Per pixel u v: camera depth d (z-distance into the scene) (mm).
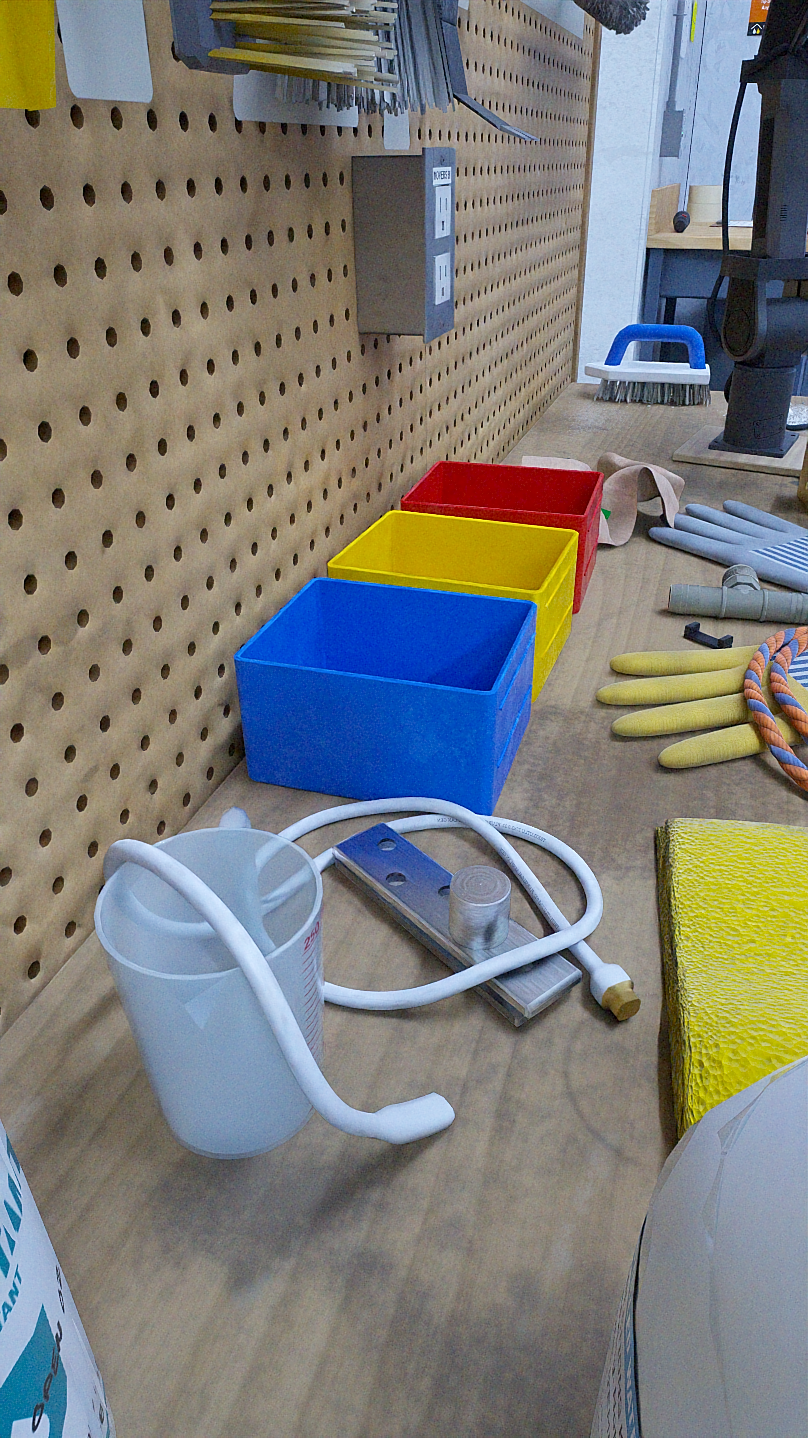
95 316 363
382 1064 348
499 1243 289
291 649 534
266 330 496
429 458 807
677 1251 127
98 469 381
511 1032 360
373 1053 352
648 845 456
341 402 607
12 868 368
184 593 459
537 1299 275
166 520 434
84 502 375
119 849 302
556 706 571
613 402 1264
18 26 241
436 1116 312
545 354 1218
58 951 405
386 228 576
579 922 388
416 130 658
